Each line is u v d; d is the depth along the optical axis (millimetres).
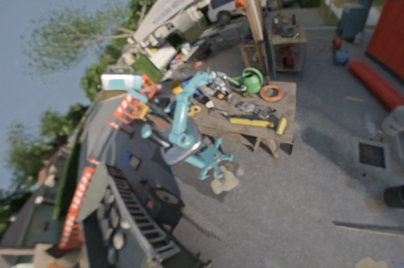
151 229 988
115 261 1031
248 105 1173
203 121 1413
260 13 1687
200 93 1734
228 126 1205
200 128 2072
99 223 1594
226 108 1338
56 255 1573
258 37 1621
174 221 1207
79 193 2544
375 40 755
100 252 1106
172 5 1409
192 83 874
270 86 1155
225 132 1782
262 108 1104
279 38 1452
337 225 655
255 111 1109
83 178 2682
